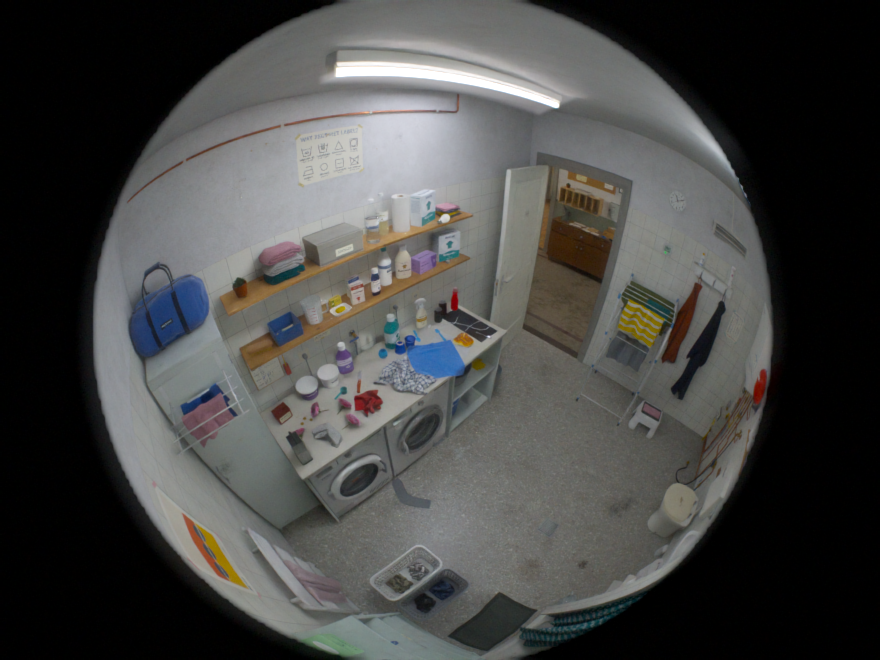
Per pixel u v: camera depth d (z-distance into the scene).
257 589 0.596
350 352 2.376
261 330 1.725
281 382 1.998
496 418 3.005
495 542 2.016
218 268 1.355
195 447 1.154
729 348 1.975
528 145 2.790
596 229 5.027
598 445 2.676
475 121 2.147
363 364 2.291
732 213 1.426
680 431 2.630
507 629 1.300
